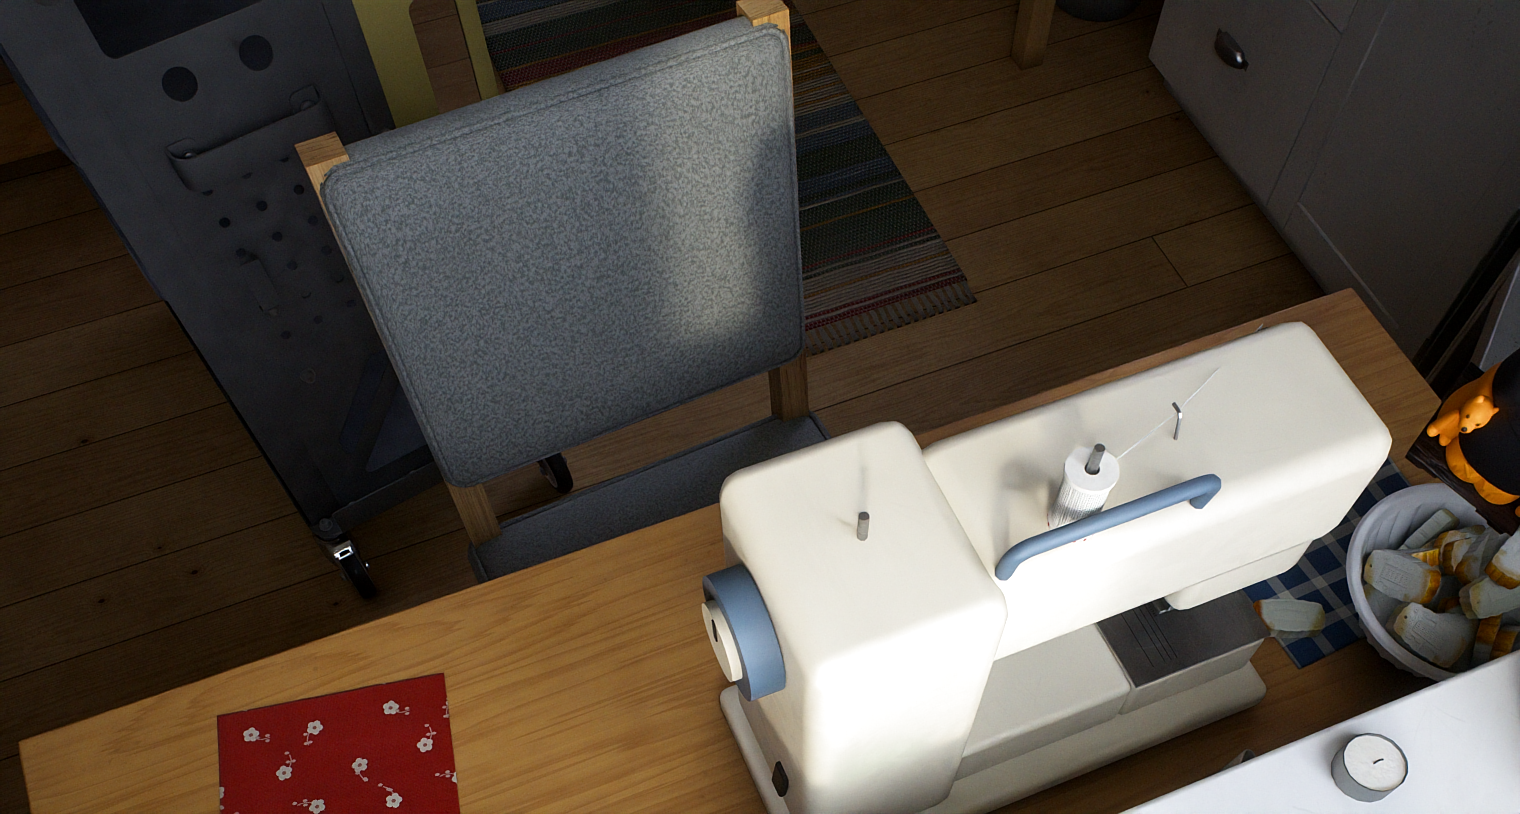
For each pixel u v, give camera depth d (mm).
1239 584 763
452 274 1004
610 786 888
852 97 2245
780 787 790
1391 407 1034
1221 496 633
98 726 903
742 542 629
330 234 1375
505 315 1057
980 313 2050
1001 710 824
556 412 1173
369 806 878
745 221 1100
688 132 1003
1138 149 2208
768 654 628
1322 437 646
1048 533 585
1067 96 2261
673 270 1107
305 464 1620
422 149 922
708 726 908
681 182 1035
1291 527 687
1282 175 1988
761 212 1102
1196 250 2112
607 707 913
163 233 1257
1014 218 2137
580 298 1083
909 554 614
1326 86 1830
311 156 903
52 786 883
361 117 1288
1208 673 870
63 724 1730
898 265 2083
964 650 617
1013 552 586
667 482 1315
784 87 1021
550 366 1128
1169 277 2087
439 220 963
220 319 1375
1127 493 631
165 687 1755
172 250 1277
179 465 1910
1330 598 957
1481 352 1154
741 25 968
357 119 1287
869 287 2063
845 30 2326
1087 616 682
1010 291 2071
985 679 669
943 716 689
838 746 664
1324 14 1790
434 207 954
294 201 1318
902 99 2253
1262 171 2028
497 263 1012
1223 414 652
